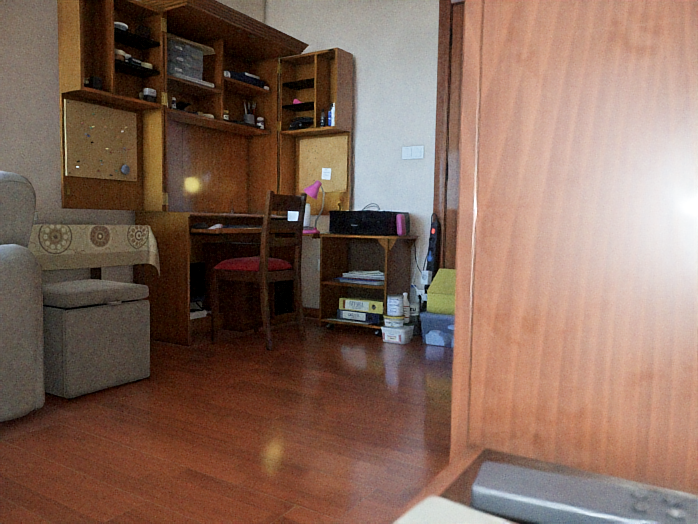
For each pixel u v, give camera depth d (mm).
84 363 2246
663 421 481
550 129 516
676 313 471
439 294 3361
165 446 1791
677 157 464
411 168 3740
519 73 527
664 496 417
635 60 477
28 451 1734
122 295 2376
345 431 1946
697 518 387
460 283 572
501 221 544
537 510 410
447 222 3631
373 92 3857
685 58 458
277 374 2650
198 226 3239
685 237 465
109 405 2171
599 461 509
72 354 2201
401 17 3717
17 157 2803
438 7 3579
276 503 1443
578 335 513
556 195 516
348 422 2034
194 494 1483
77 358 2219
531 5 518
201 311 3535
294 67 4115
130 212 3379
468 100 557
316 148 4053
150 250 2910
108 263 2739
